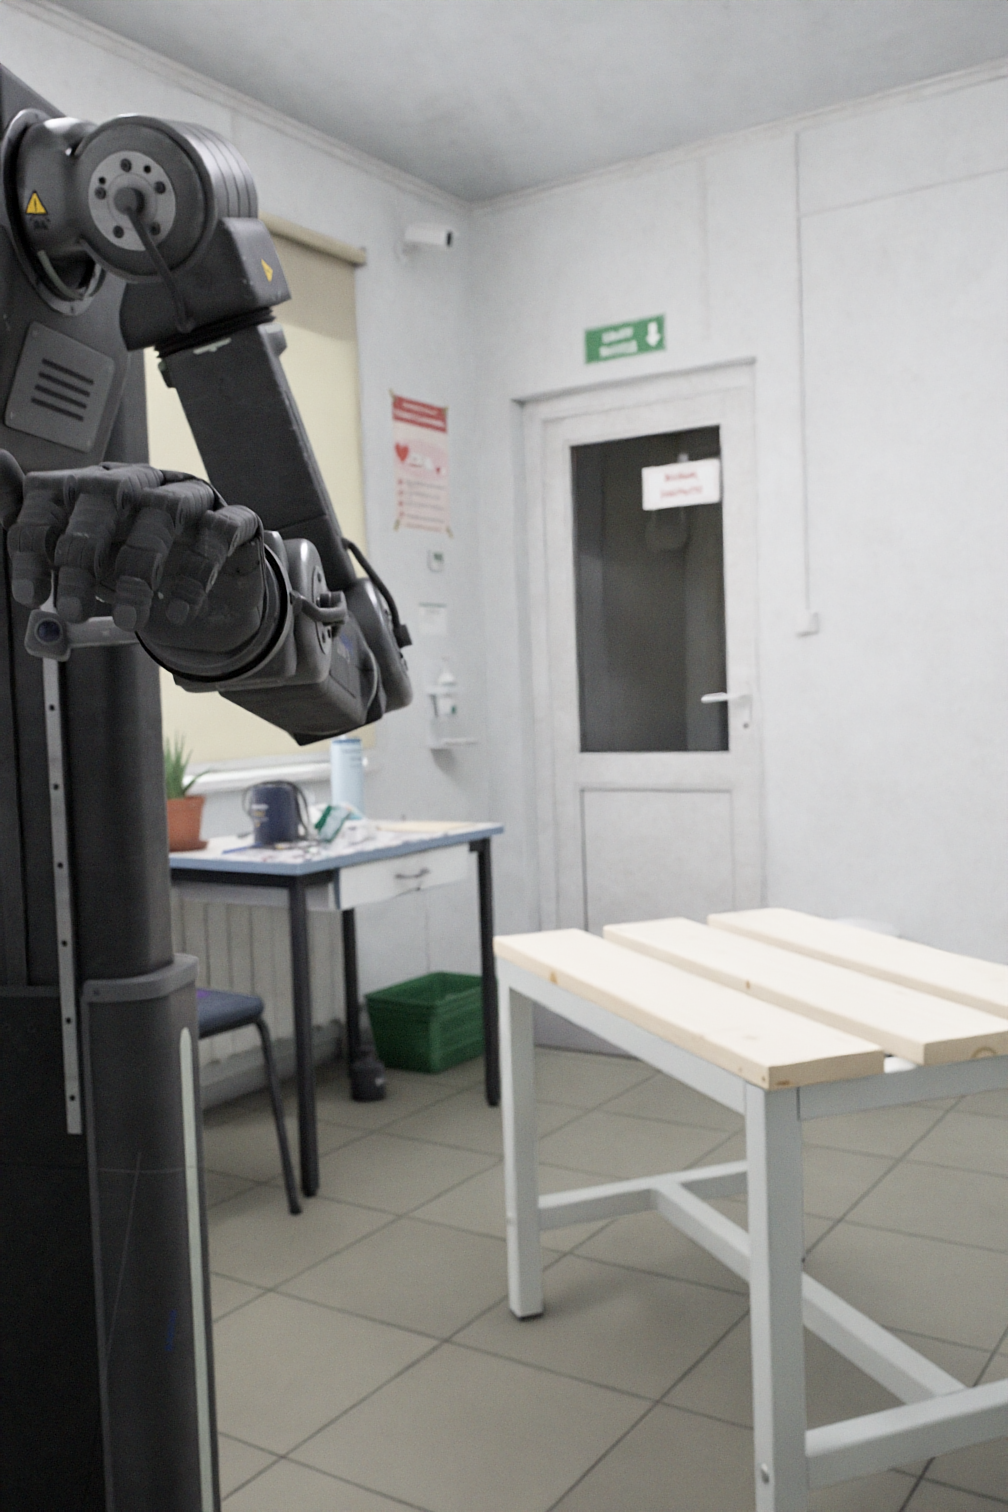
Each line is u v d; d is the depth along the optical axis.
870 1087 1.593
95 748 1.038
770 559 4.163
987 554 3.812
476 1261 2.613
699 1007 1.814
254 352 0.855
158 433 3.500
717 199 4.185
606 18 3.392
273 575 0.552
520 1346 2.270
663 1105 3.535
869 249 3.939
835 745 4.087
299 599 0.581
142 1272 1.053
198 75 3.608
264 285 0.858
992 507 3.796
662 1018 1.773
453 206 4.593
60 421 0.919
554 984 2.128
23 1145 1.062
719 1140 3.251
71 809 1.044
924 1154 3.107
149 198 0.814
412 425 4.420
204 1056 3.494
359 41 3.466
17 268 0.834
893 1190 2.897
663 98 3.869
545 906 4.784
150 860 1.068
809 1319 1.974
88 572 0.414
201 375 0.855
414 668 4.428
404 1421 2.050
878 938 2.244
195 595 0.435
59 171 0.820
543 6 3.321
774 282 4.102
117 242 0.826
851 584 4.030
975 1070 1.645
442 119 3.958
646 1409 2.059
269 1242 2.739
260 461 0.865
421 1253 2.659
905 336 3.898
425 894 4.468
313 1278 2.563
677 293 4.277
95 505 0.421
